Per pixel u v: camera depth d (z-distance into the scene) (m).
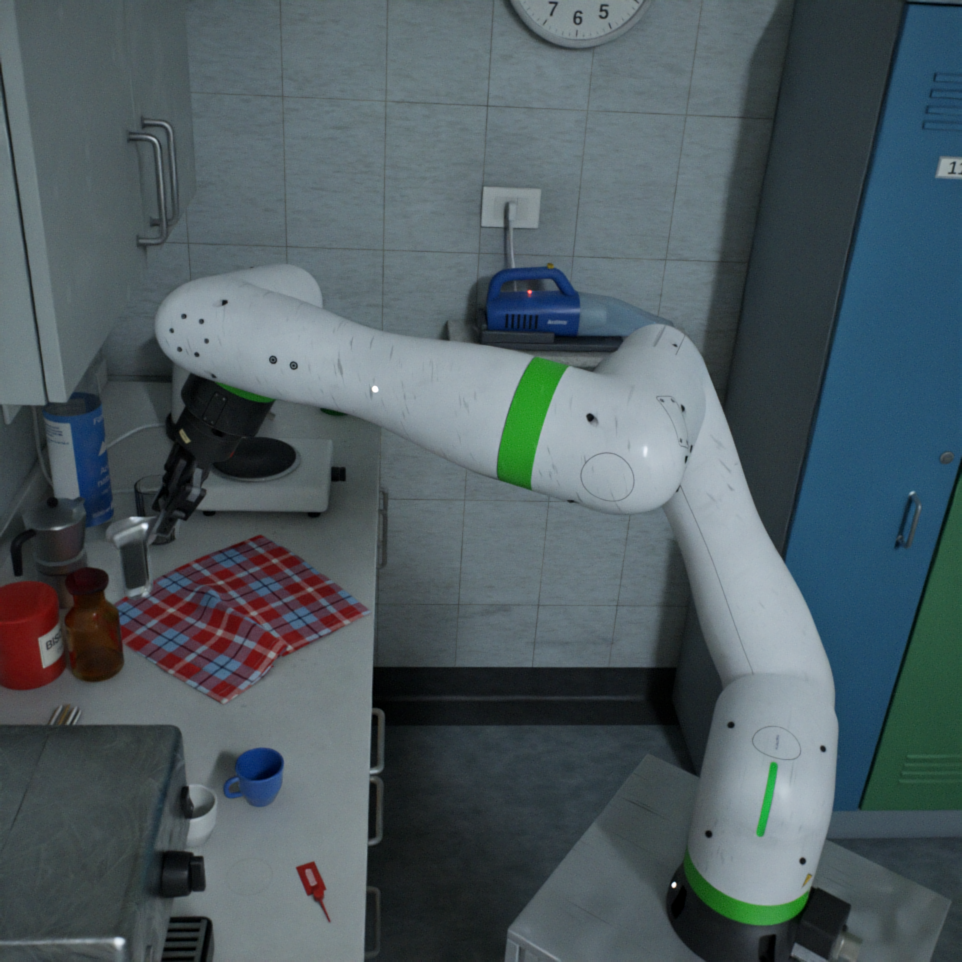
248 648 1.556
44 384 1.069
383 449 2.505
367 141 2.179
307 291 1.211
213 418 1.239
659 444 0.970
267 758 1.334
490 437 0.996
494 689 2.856
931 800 2.445
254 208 2.227
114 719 1.435
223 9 2.049
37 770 0.945
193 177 1.742
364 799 1.336
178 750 0.990
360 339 1.050
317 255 2.282
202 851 1.253
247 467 1.902
